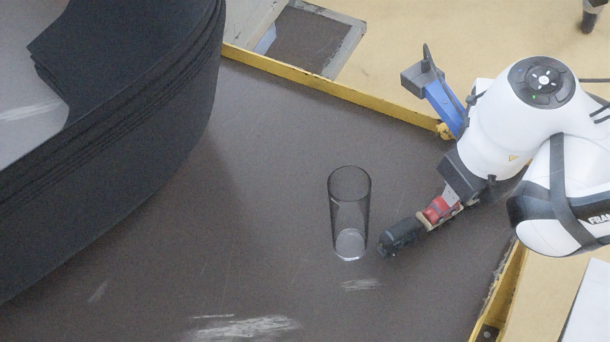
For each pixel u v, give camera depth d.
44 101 1.527
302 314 1.271
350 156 1.427
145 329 1.270
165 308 1.288
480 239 1.327
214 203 1.388
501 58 2.533
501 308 1.773
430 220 1.310
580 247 0.964
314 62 2.341
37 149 1.001
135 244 1.352
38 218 1.086
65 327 1.278
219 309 1.282
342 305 1.276
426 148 1.428
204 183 1.411
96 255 1.345
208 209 1.382
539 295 2.102
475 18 2.628
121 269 1.329
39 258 1.164
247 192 1.397
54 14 1.647
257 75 1.536
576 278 2.122
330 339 1.247
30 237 1.106
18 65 1.578
